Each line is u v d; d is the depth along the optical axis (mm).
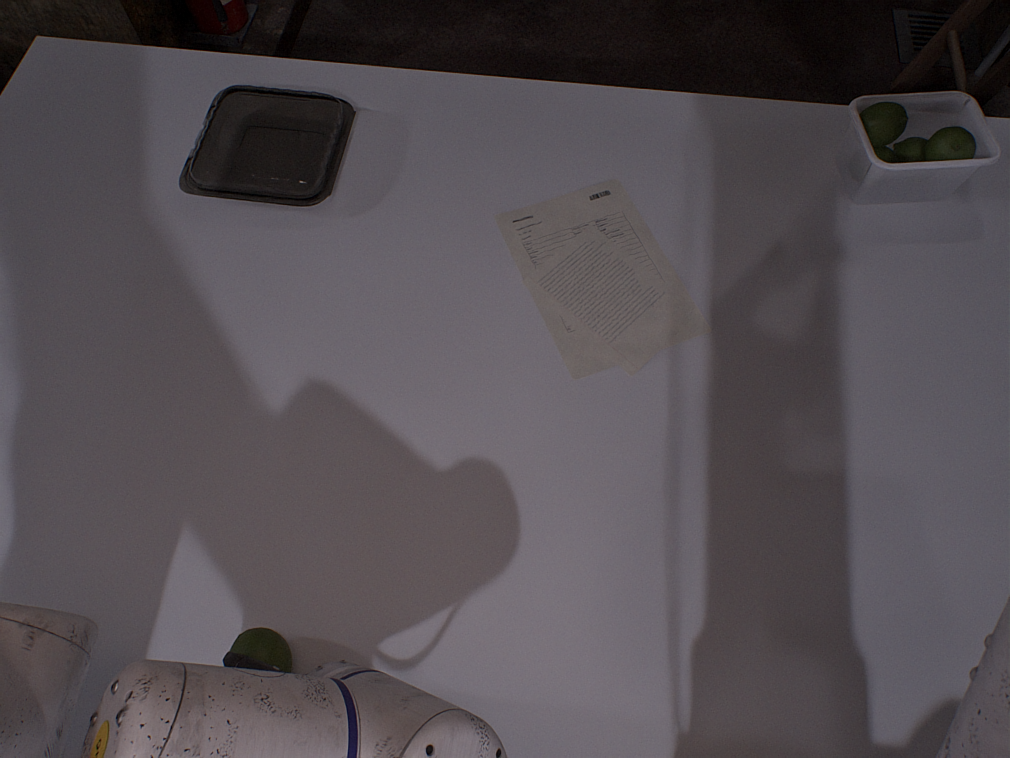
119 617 811
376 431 915
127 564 838
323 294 1010
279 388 942
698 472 890
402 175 1111
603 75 2496
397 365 958
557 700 772
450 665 788
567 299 1005
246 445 906
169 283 1018
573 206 1083
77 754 749
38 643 552
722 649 796
